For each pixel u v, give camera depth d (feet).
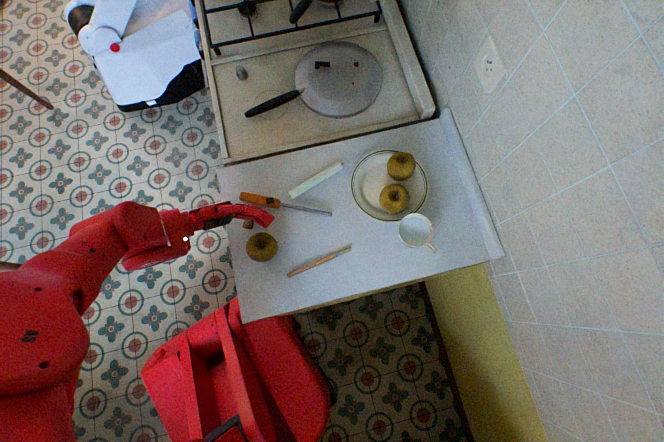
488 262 2.856
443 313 4.500
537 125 1.872
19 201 5.835
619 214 1.496
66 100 6.346
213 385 4.012
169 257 2.161
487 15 2.068
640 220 1.405
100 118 6.248
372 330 5.288
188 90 6.048
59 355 1.021
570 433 2.282
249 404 3.294
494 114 2.250
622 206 1.472
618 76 1.347
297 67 3.195
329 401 4.126
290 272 2.663
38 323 1.079
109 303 5.395
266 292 2.623
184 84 5.920
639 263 1.456
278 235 2.740
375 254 2.699
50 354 1.013
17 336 1.018
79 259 1.462
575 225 1.770
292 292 2.623
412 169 2.667
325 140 3.041
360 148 2.938
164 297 5.418
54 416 0.955
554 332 2.178
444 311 4.433
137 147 6.097
